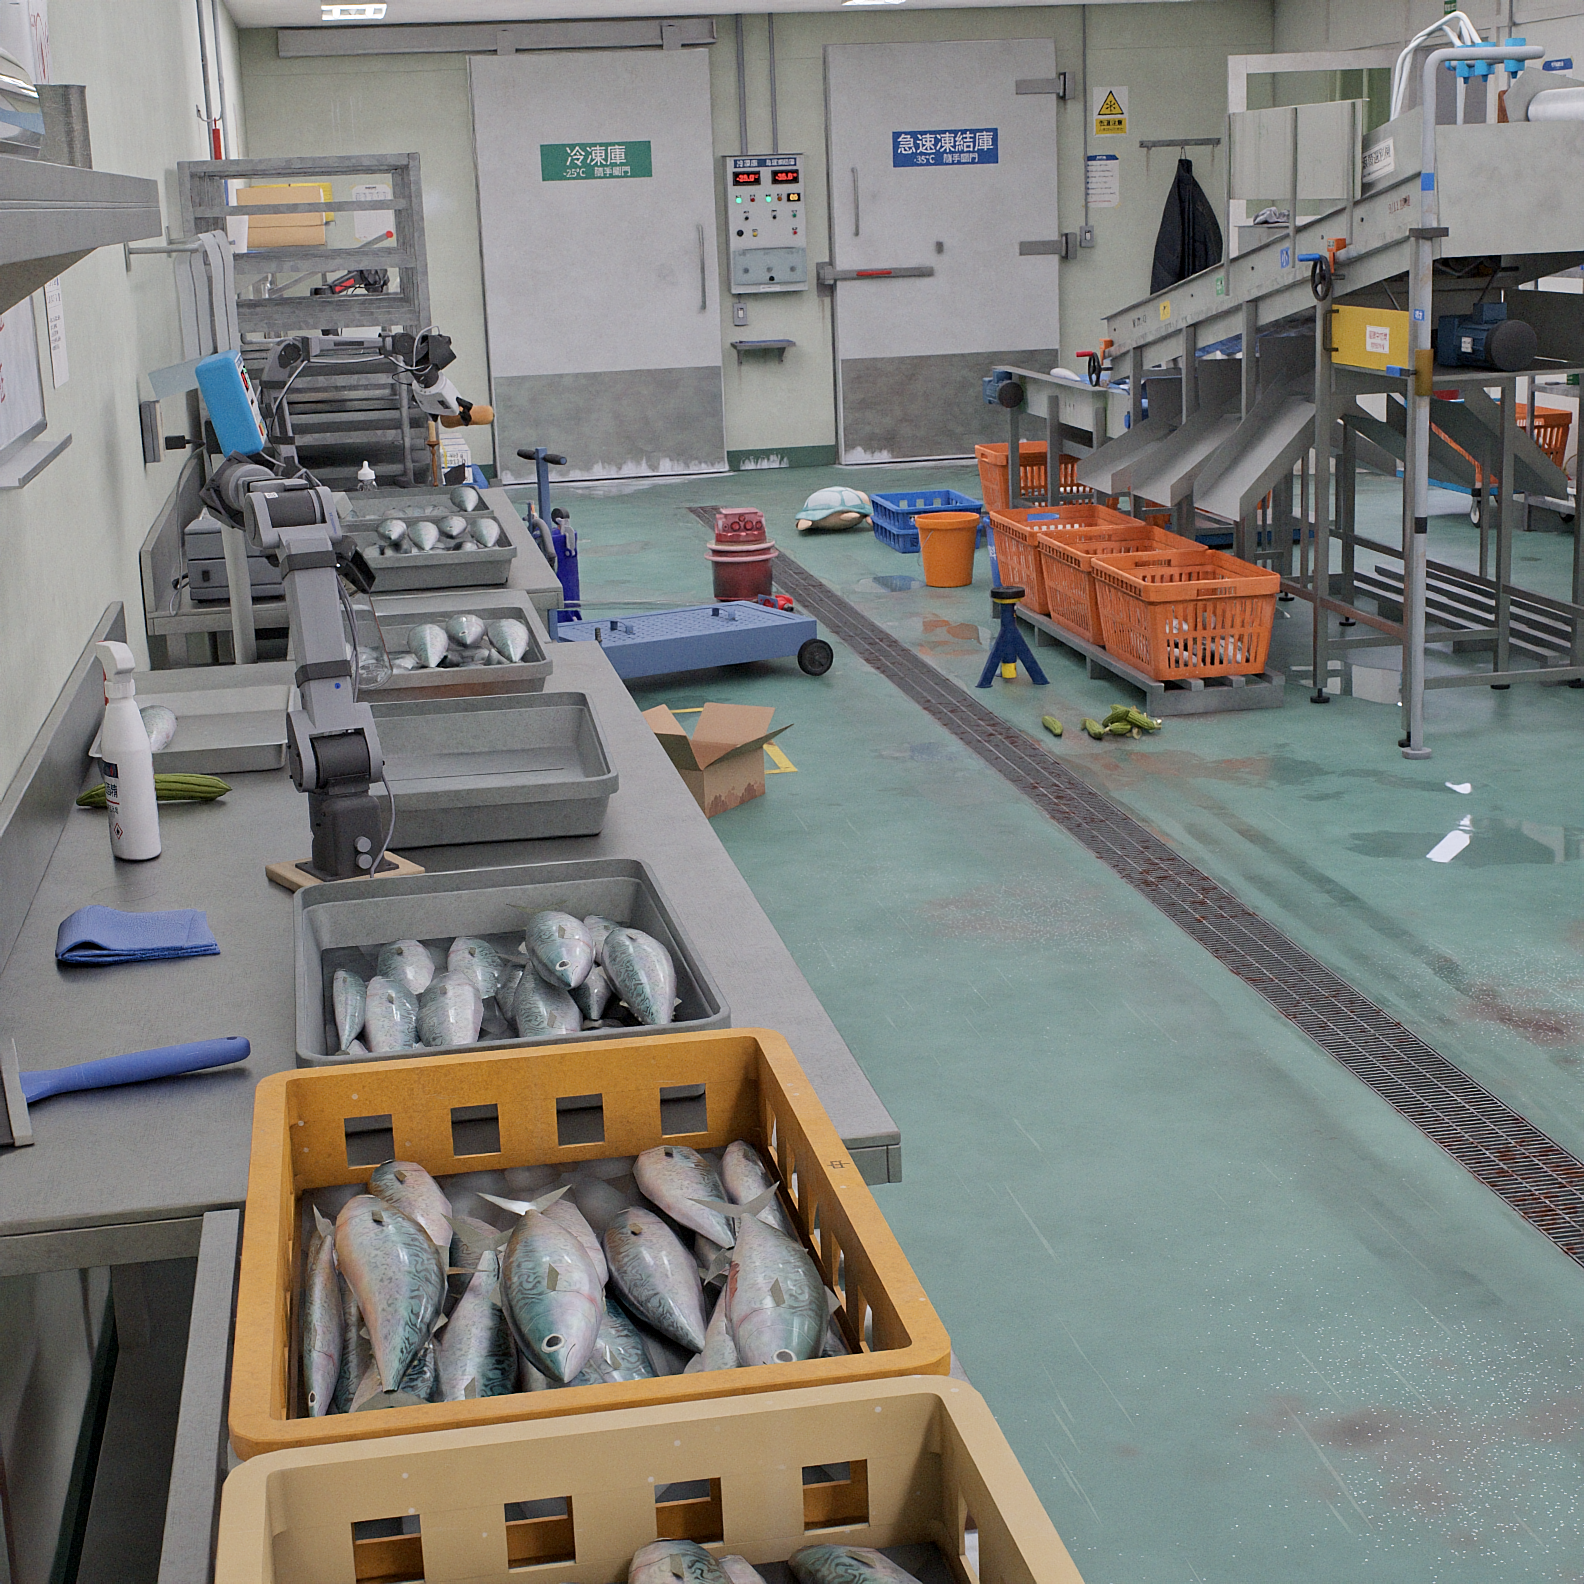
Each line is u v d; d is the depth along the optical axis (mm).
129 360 4970
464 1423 1354
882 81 14272
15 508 3114
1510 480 7666
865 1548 1339
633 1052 1934
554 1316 1518
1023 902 5717
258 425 4377
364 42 13813
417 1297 1565
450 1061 1916
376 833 2814
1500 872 5804
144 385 5297
